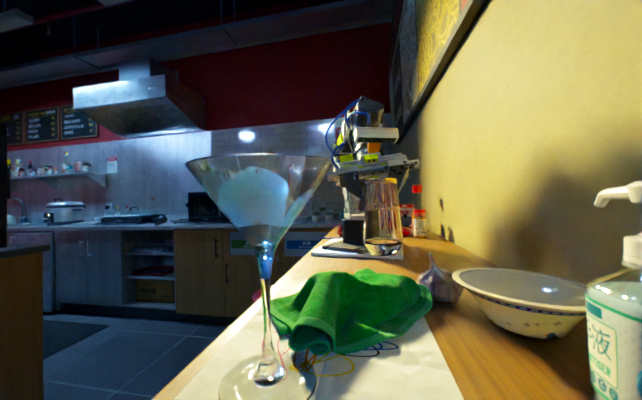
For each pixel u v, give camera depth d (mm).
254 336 280
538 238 400
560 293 282
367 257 625
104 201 3298
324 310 257
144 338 2115
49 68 3064
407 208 1258
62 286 2629
